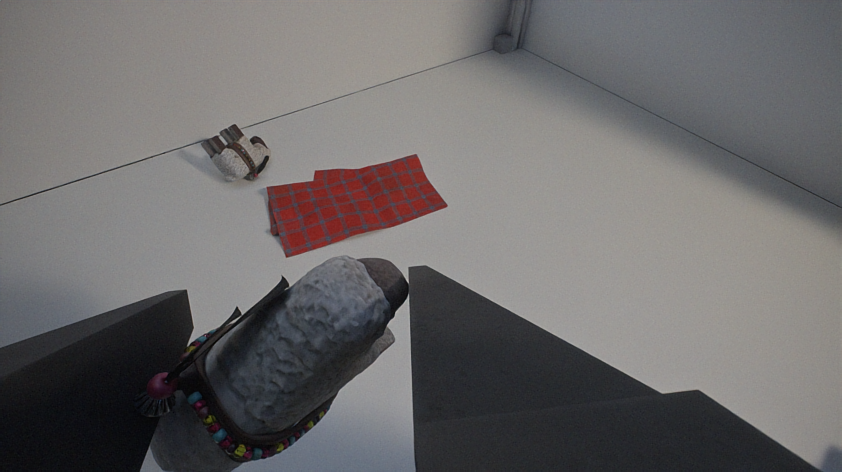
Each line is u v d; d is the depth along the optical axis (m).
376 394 0.311
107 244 0.401
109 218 0.425
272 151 0.516
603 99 0.645
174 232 0.416
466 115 0.595
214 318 0.350
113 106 0.439
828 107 0.454
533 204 0.467
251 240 0.413
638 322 0.365
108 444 0.072
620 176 0.510
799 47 0.451
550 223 0.447
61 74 0.395
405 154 0.523
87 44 0.393
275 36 0.498
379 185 0.463
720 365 0.339
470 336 0.054
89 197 0.446
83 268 0.380
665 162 0.535
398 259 0.403
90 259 0.388
